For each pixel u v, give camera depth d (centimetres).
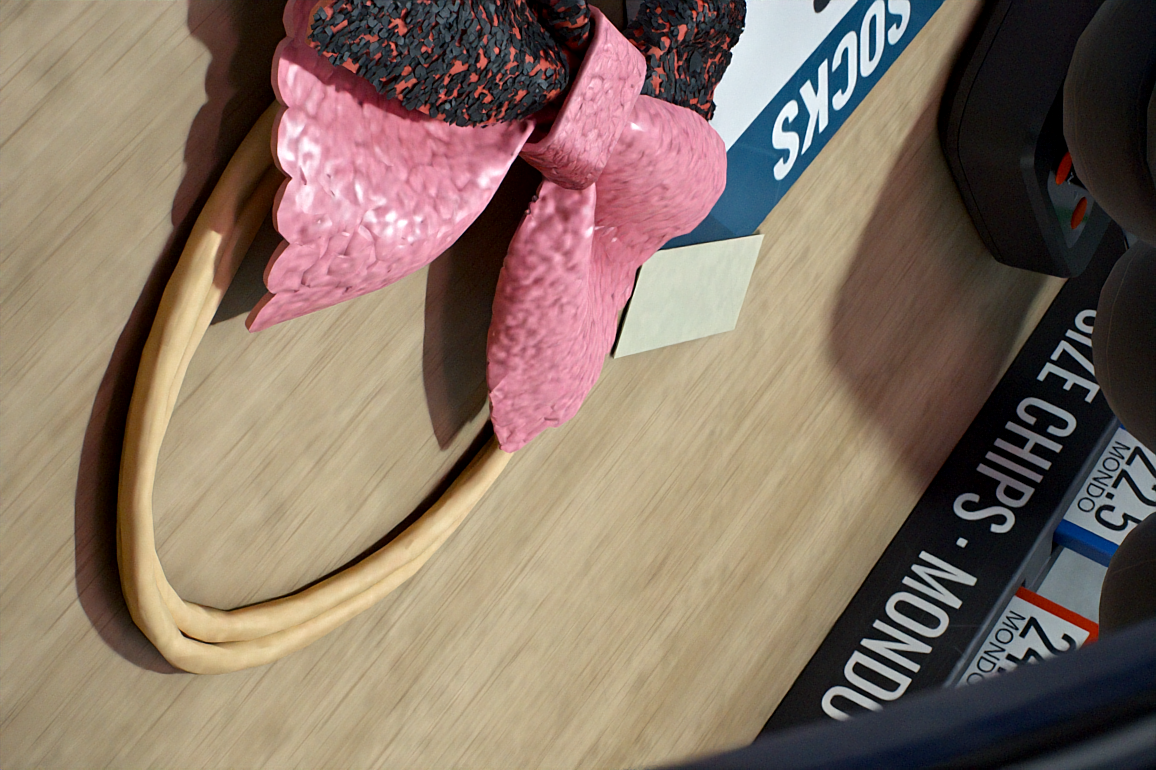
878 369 47.1
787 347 42.0
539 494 35.2
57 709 26.1
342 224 24.9
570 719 40.2
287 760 31.6
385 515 31.2
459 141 26.9
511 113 26.9
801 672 51.2
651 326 36.1
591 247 31.5
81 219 23.0
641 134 29.3
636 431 37.5
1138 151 8.4
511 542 35.1
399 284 29.0
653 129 29.4
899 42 40.6
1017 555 52.4
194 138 24.1
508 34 25.9
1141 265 10.8
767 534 45.3
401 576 31.5
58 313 23.2
